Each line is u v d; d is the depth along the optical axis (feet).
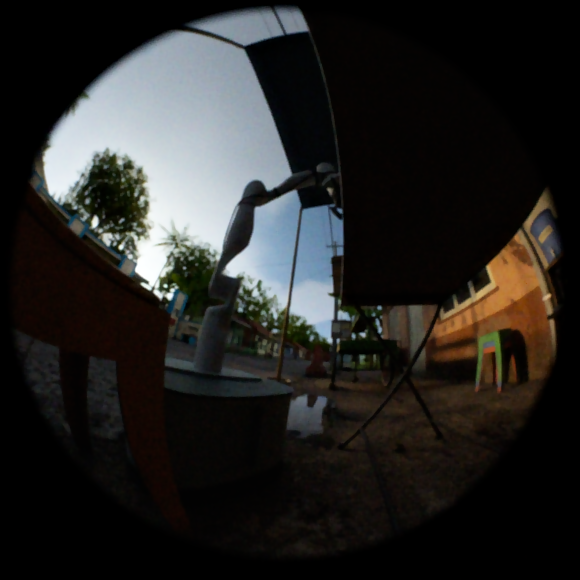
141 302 0.379
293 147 4.085
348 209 1.052
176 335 23.641
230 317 1.656
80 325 0.168
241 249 1.859
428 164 0.562
